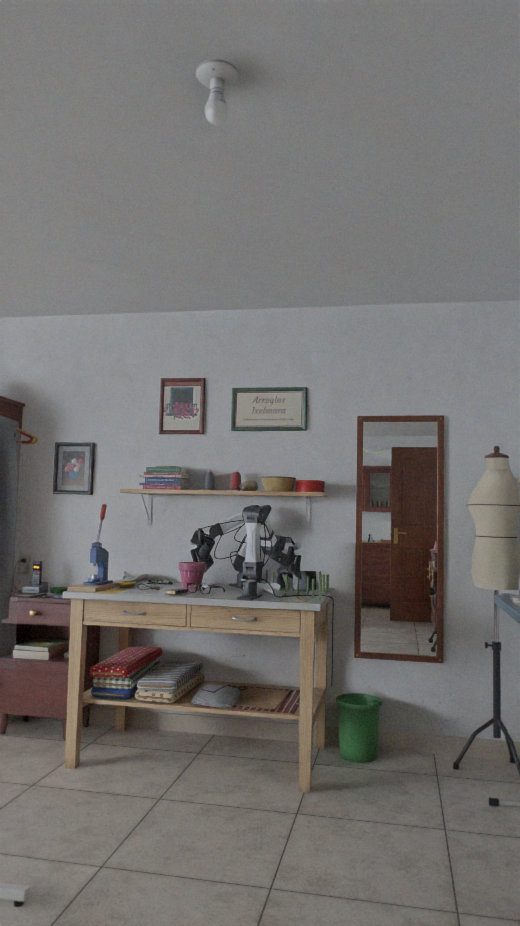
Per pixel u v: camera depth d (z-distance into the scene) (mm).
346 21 1623
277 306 3834
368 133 2092
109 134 2133
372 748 3355
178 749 3459
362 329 3765
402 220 2693
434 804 2866
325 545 3697
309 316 3828
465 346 3652
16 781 2999
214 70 1787
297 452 3771
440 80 1831
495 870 2335
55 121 2069
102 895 2123
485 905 2120
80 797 2848
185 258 3149
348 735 3358
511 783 3118
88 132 2124
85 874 2244
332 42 1696
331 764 3302
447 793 2985
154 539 3881
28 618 3603
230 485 3746
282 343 3843
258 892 2162
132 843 2462
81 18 1634
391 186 2421
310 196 2511
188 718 3742
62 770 3140
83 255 3144
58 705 3529
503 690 3463
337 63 1773
